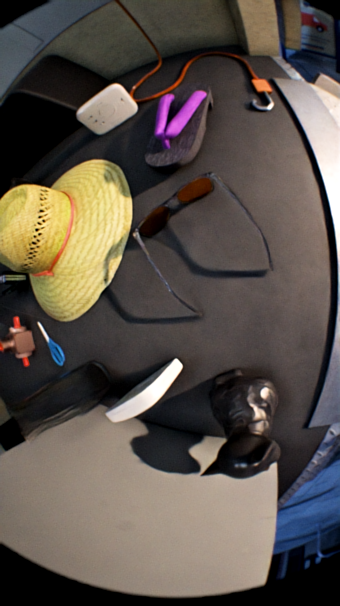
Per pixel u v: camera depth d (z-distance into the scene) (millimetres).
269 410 163
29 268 259
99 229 276
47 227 232
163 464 180
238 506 91
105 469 155
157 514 88
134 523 70
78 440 204
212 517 80
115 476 146
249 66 166
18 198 199
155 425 275
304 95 143
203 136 227
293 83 143
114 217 275
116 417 187
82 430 232
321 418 170
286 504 556
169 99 195
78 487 108
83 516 61
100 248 280
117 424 268
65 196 270
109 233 277
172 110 213
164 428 267
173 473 162
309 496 484
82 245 279
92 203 276
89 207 275
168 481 146
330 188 164
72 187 291
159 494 122
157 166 223
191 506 101
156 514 88
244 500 98
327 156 157
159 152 226
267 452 97
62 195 262
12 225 182
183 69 220
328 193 166
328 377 173
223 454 121
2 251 192
